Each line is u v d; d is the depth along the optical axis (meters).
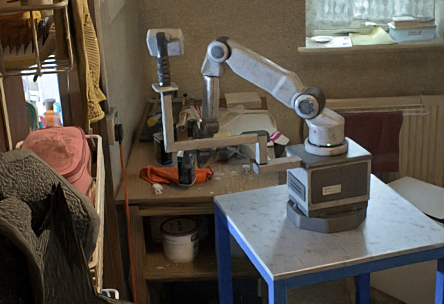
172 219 2.860
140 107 3.459
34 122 2.304
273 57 3.587
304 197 2.207
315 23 3.610
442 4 3.537
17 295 0.572
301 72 3.611
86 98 0.741
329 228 2.222
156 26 3.541
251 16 3.520
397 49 3.555
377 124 3.459
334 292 3.501
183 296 3.435
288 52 3.578
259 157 2.157
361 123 3.462
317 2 3.583
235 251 2.790
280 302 2.059
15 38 0.733
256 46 3.569
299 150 2.258
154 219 2.911
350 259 2.083
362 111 3.508
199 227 2.798
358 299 2.792
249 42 3.563
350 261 2.081
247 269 2.729
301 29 3.539
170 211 2.653
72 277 0.604
